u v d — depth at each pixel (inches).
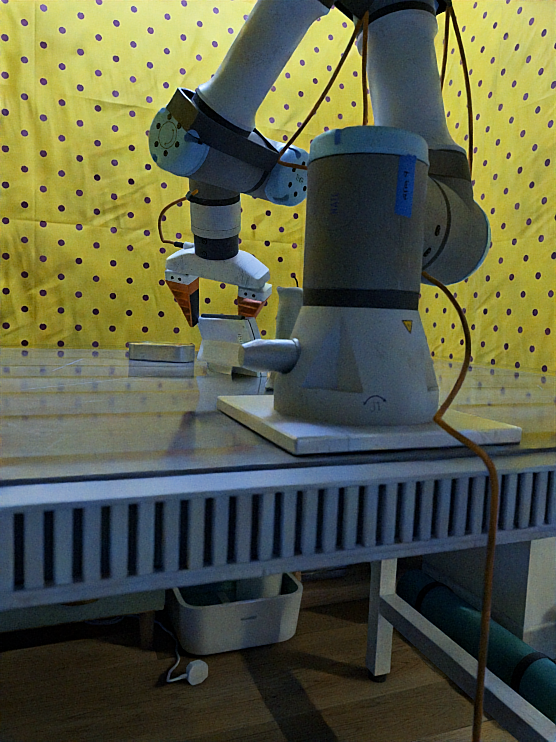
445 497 13.99
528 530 15.01
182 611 59.16
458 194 20.40
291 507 12.52
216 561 12.03
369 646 57.39
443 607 64.31
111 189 45.23
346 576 74.42
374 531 13.36
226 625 59.64
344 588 71.71
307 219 17.75
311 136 50.68
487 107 45.40
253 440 15.92
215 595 69.73
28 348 44.09
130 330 46.86
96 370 31.26
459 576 70.23
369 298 16.63
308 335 17.19
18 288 43.59
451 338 49.33
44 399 21.23
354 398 16.15
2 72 41.76
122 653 59.94
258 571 14.15
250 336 30.77
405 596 69.85
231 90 21.20
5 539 10.51
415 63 20.87
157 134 22.05
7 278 43.26
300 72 49.73
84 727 49.25
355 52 51.35
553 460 15.56
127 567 11.49
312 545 12.81
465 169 20.80
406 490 13.56
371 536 13.34
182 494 11.58
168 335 48.00
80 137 44.05
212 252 29.78
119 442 15.04
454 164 20.39
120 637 62.81
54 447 14.24
